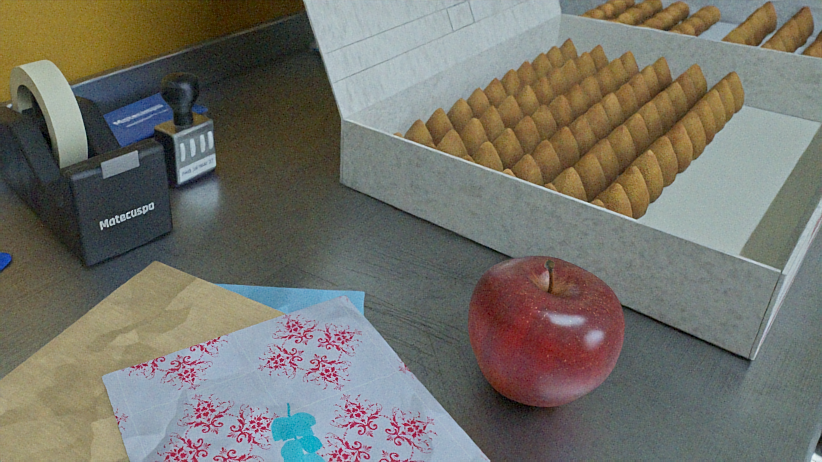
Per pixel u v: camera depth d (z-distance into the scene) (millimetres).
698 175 567
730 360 386
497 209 470
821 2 902
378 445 339
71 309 445
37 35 668
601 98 662
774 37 752
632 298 420
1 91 659
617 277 423
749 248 474
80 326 425
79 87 680
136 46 756
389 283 458
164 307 439
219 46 797
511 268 347
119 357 400
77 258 496
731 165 581
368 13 580
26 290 464
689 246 385
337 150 638
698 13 894
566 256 444
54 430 354
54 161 526
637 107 640
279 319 423
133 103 716
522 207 455
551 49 744
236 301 442
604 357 316
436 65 633
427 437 343
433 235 507
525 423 351
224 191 576
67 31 690
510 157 557
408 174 518
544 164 536
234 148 649
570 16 788
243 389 373
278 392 370
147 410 362
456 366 388
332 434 345
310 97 757
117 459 337
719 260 375
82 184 456
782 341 398
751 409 355
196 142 577
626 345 399
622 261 417
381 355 394
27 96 585
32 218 547
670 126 618
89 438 348
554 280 346
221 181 592
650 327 412
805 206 520
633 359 389
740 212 515
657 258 400
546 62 722
